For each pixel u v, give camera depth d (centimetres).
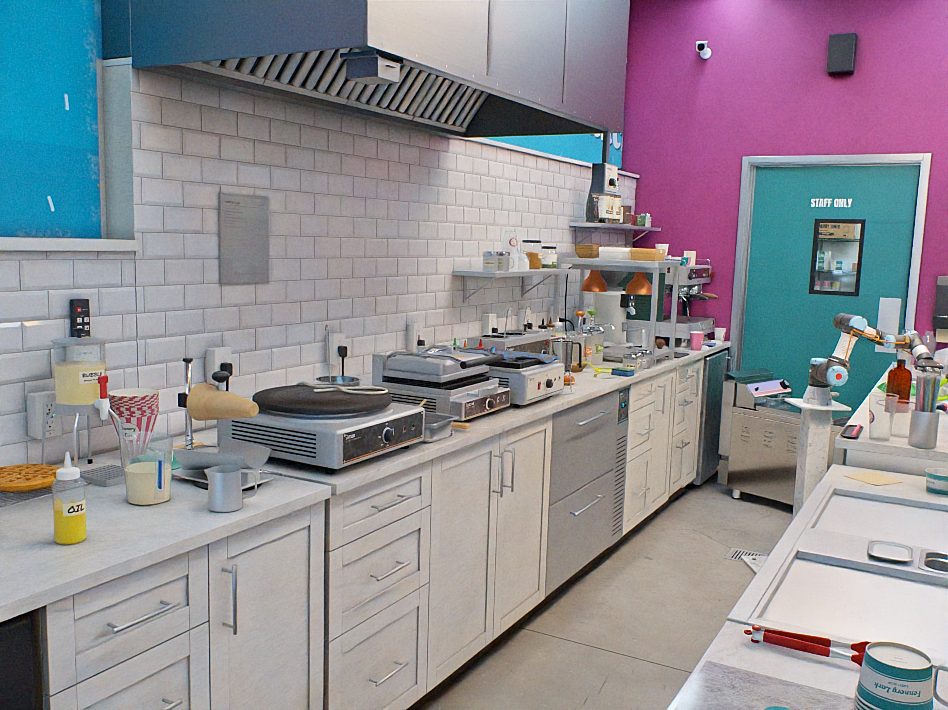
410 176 373.7
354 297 347.9
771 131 571.1
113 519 194.7
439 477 277.3
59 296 234.8
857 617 178.8
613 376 425.3
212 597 195.4
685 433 525.8
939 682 149.7
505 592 329.3
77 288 239.8
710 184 593.6
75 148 247.7
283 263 309.8
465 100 374.4
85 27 246.8
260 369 304.8
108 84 252.4
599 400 394.5
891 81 534.6
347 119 333.2
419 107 355.0
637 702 302.3
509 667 324.3
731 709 138.6
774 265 582.8
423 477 268.9
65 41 242.0
